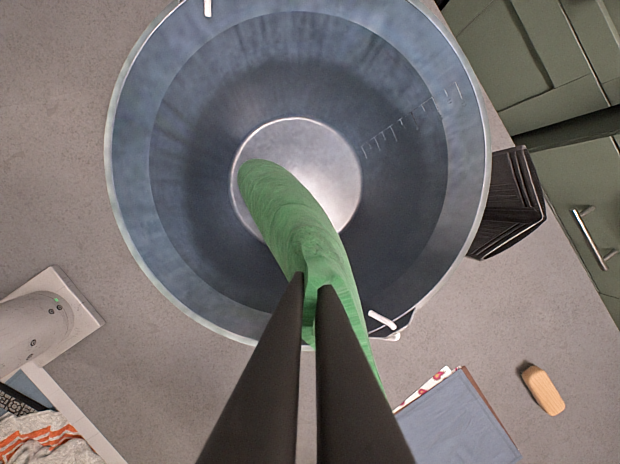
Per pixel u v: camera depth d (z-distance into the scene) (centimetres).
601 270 64.3
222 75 30.1
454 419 53.0
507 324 52.2
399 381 52.0
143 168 25.5
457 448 53.7
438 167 29.2
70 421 49.2
